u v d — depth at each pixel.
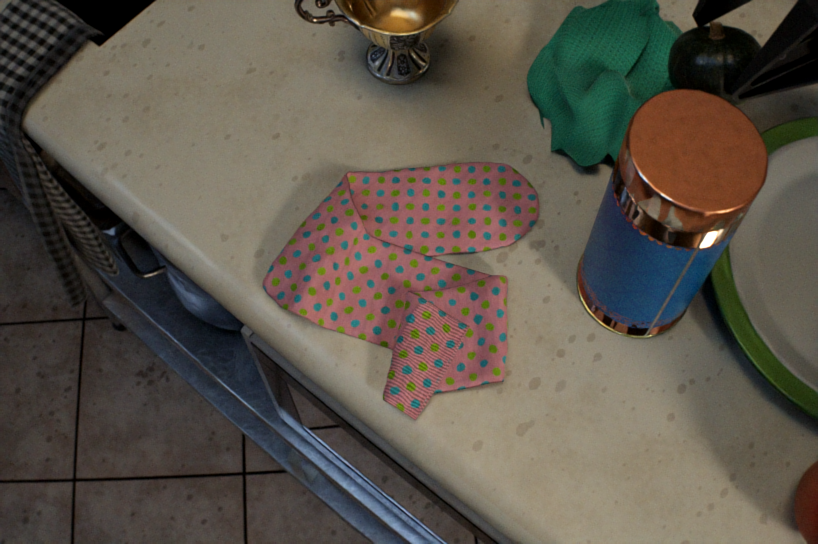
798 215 0.654
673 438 0.585
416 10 0.697
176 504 1.460
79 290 0.901
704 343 0.616
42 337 1.593
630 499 0.567
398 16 0.700
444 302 0.624
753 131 0.488
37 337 1.592
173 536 1.435
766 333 0.598
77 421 1.523
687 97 0.498
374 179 0.671
